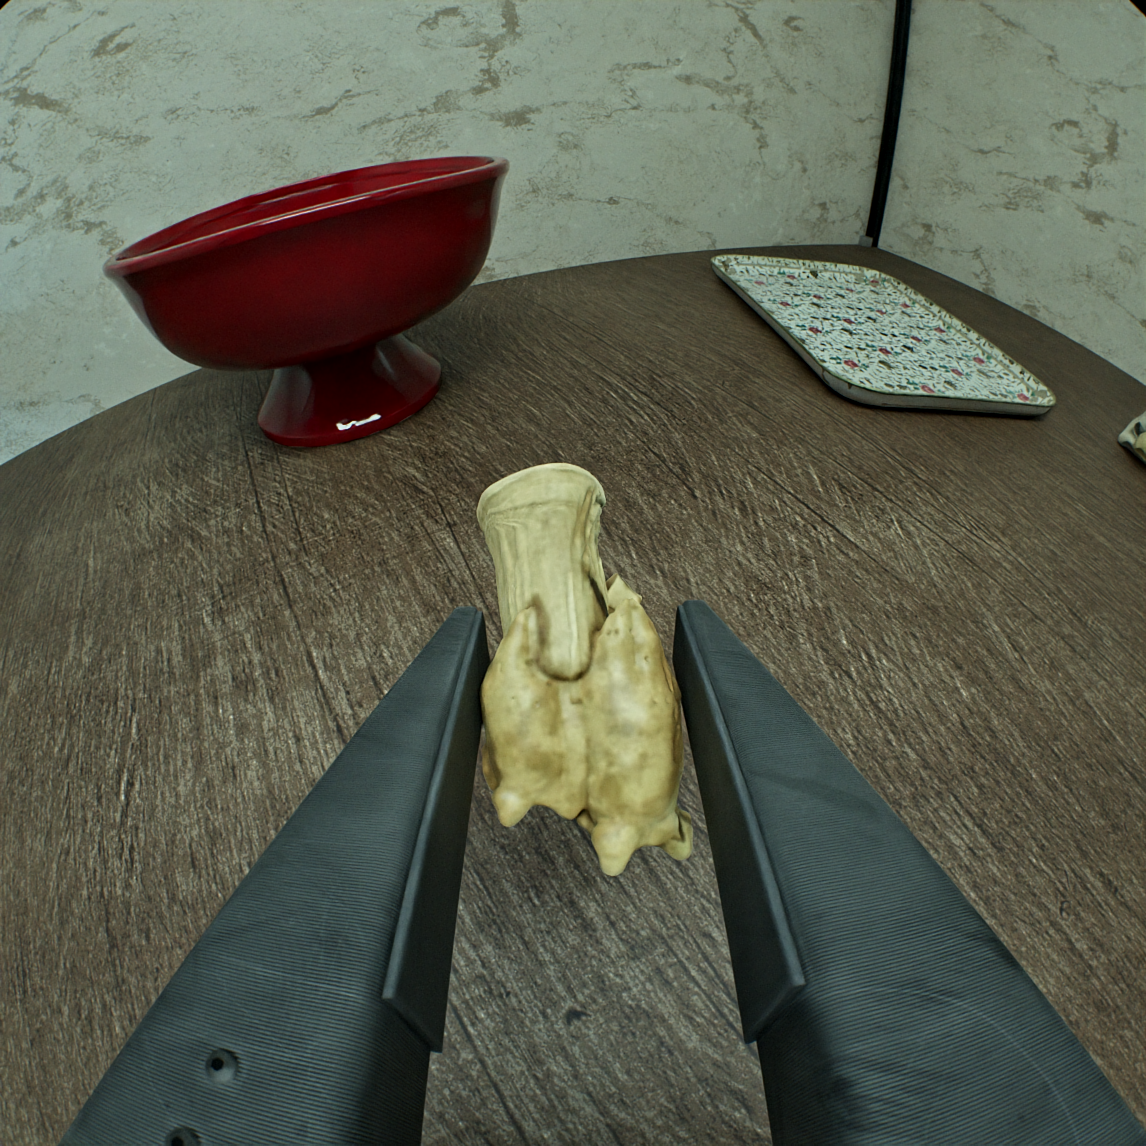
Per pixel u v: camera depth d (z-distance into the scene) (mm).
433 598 262
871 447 346
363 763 63
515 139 498
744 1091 120
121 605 263
